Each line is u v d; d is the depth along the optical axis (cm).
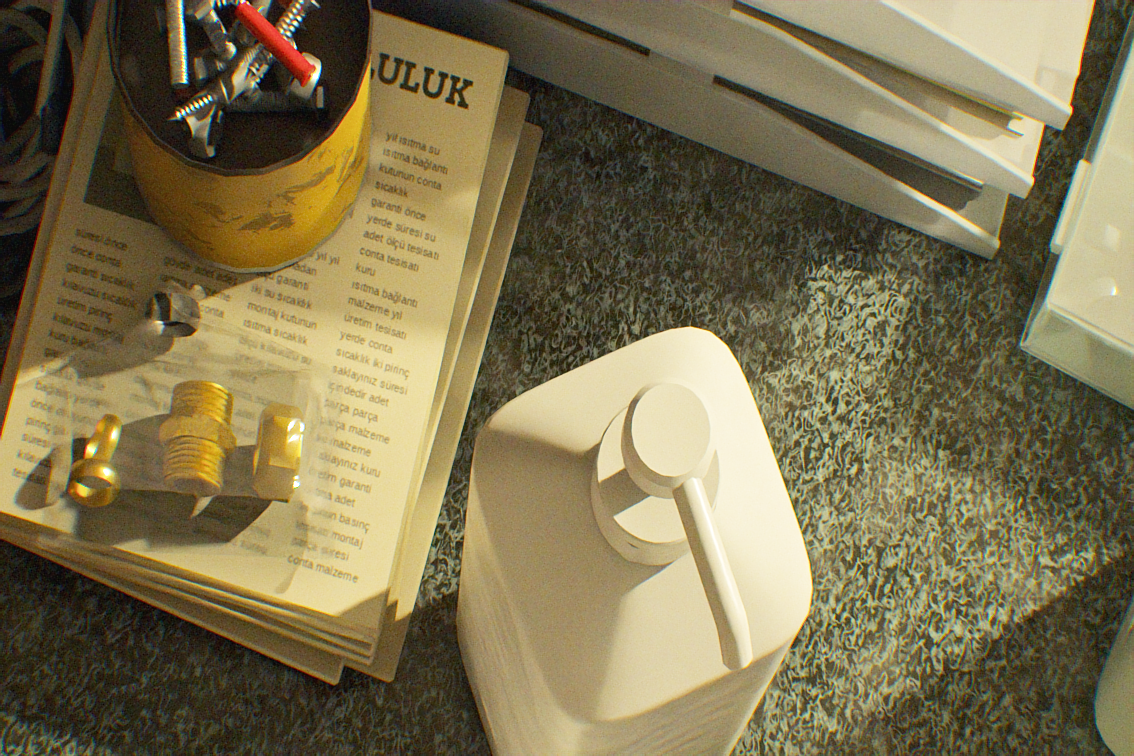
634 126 104.1
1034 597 100.9
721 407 81.0
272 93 91.7
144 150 91.6
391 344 96.7
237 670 98.3
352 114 90.8
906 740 99.4
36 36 118.4
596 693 79.6
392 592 96.4
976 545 101.2
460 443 100.8
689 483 73.4
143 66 92.3
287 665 98.5
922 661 100.1
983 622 100.6
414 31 99.5
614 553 78.3
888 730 99.4
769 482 81.4
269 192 90.8
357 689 98.5
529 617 80.2
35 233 120.3
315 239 96.5
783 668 99.7
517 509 80.4
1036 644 100.5
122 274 96.6
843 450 101.7
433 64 99.2
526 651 80.6
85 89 98.9
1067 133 105.3
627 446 73.5
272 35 89.4
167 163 90.3
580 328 102.1
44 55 119.7
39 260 97.3
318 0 93.3
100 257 96.7
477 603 88.9
